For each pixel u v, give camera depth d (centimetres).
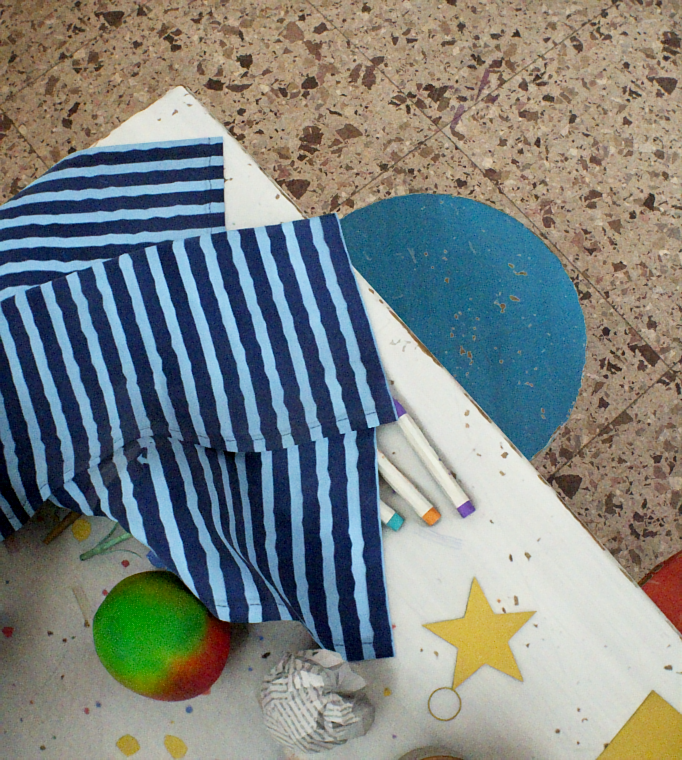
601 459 108.5
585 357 82.5
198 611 49.1
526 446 80.4
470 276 84.5
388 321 60.2
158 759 53.3
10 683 54.4
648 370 111.3
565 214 116.6
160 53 123.4
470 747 53.3
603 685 54.2
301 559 56.1
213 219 62.0
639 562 105.3
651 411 109.9
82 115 121.0
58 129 120.5
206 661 48.5
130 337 59.5
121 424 55.2
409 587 55.8
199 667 48.1
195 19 124.8
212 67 122.7
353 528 56.3
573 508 107.0
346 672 50.2
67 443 56.7
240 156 63.4
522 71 122.2
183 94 64.7
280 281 60.7
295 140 119.6
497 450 58.0
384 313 60.3
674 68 122.4
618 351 111.9
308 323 59.9
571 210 116.8
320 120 120.3
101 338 59.5
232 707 54.1
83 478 53.1
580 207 116.9
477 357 82.5
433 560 56.2
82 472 53.5
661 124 120.1
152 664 46.5
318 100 121.1
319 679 49.4
